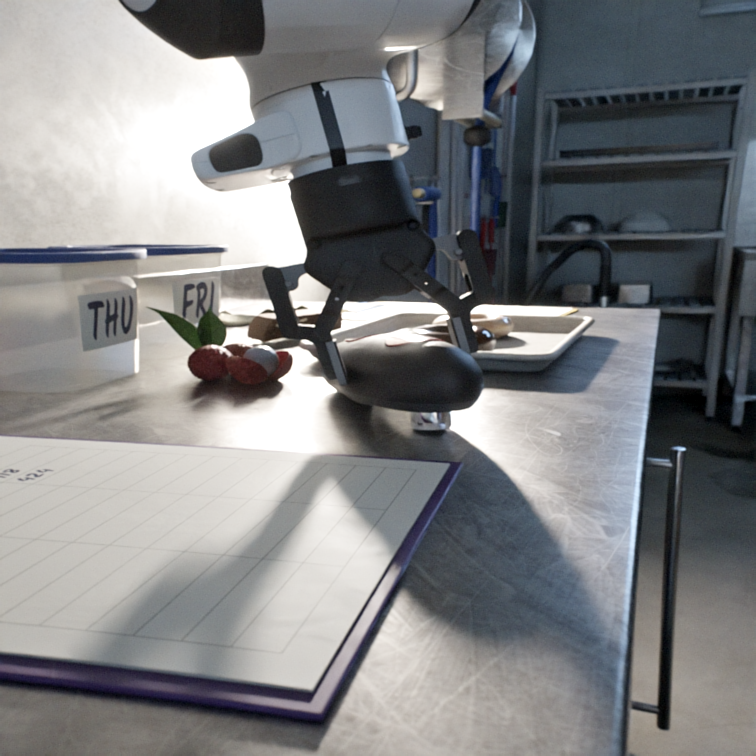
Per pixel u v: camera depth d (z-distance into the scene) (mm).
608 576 297
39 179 890
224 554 309
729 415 3555
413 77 1467
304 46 400
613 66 3678
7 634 256
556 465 429
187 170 1151
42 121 891
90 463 429
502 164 3189
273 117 464
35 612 269
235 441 481
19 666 240
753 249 3298
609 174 3795
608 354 784
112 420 537
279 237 1434
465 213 2684
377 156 484
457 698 224
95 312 631
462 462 434
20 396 617
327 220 479
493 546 323
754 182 3620
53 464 429
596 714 218
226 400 594
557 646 250
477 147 1723
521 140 3597
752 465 2842
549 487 393
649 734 1391
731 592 1893
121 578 291
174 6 352
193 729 213
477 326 784
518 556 314
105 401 596
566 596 282
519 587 288
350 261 496
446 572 300
